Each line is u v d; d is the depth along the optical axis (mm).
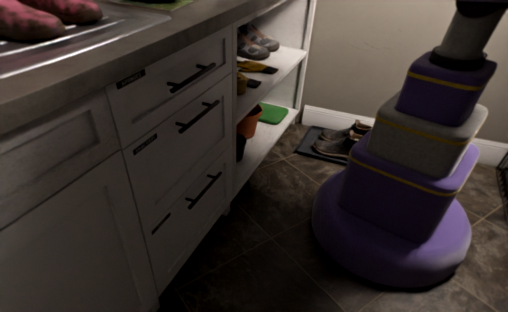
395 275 1203
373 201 1207
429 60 1011
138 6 875
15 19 618
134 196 800
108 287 831
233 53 1050
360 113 2009
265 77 1556
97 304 813
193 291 1208
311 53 1913
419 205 1106
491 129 1800
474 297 1243
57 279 672
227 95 1096
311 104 2094
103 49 622
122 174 735
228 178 1325
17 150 518
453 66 954
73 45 623
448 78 947
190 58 858
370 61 1820
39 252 612
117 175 721
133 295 949
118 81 647
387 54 1770
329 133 1999
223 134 1171
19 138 507
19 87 484
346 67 1885
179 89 786
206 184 1170
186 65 850
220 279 1249
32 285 624
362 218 1278
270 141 1802
